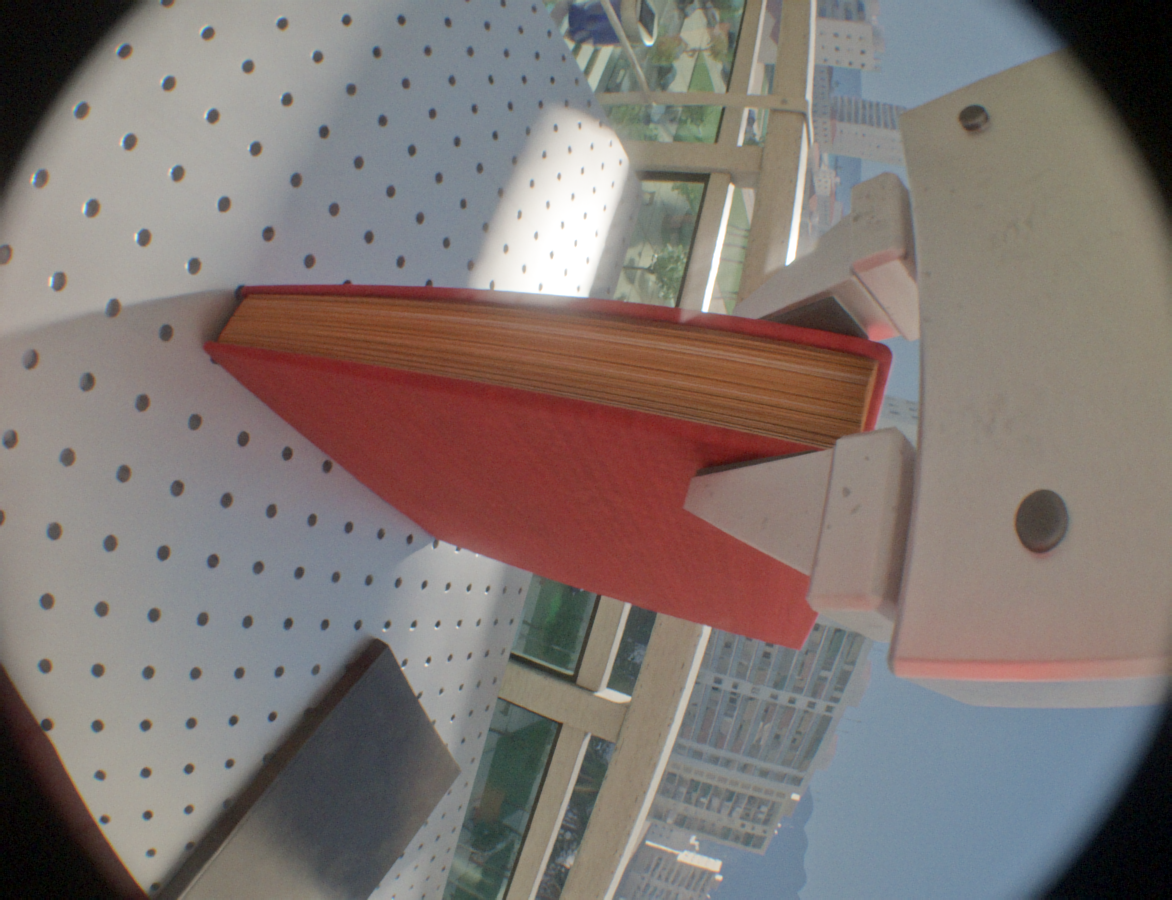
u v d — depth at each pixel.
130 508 0.154
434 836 0.385
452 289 0.139
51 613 0.122
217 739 0.196
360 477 0.254
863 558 0.065
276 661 0.229
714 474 0.102
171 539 0.172
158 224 0.140
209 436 0.183
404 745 0.316
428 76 0.231
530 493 0.169
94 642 0.140
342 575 0.264
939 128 0.072
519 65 0.290
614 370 0.116
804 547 0.077
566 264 0.401
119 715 0.148
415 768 0.330
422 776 0.339
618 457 0.121
